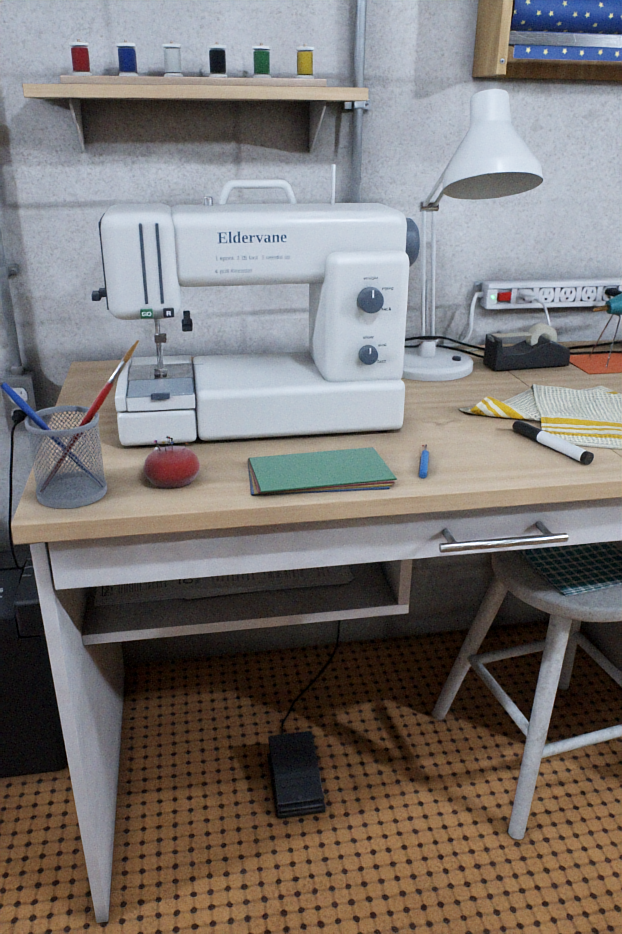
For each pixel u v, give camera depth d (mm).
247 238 968
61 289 1372
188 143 1307
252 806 1387
